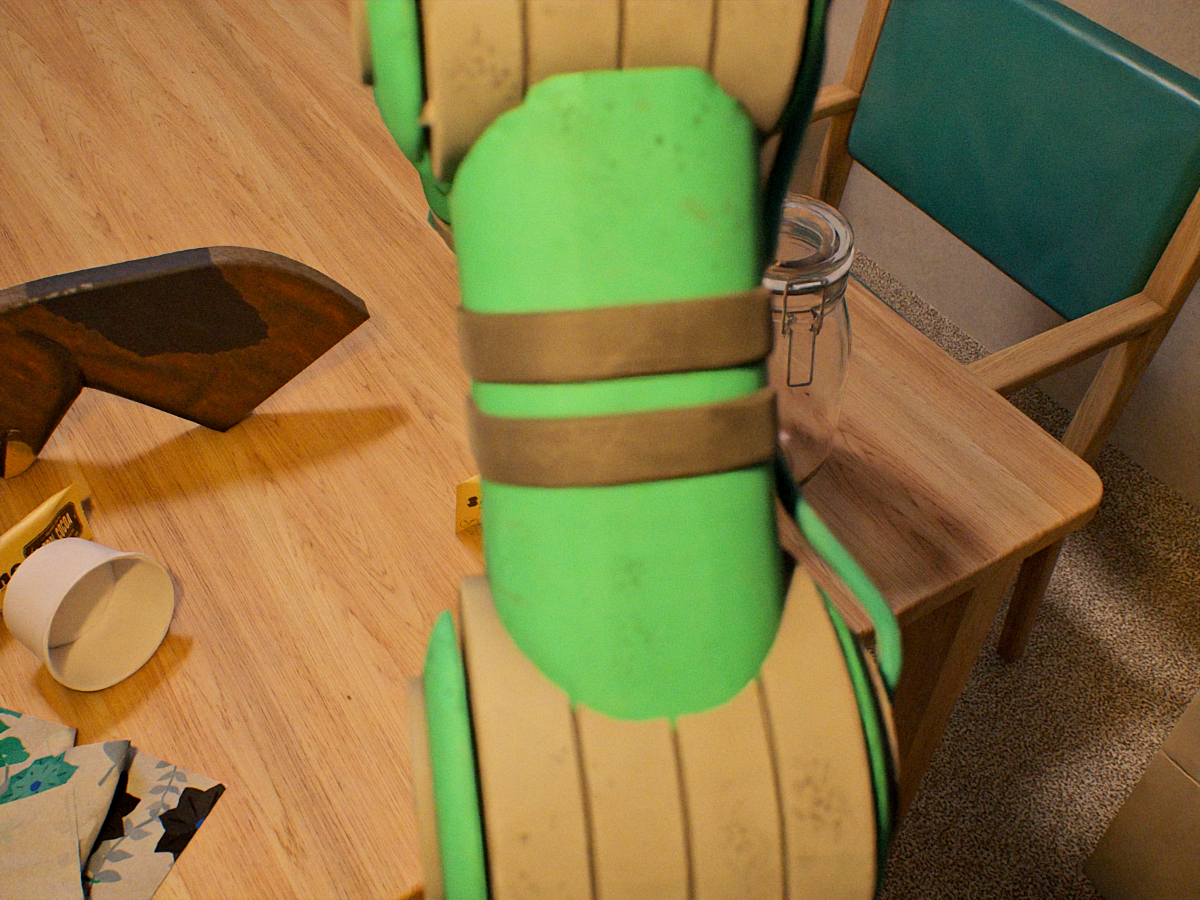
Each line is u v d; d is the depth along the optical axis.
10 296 0.881
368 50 0.267
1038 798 1.674
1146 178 1.303
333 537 0.948
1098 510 2.042
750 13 0.251
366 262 1.187
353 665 0.868
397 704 0.847
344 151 1.318
